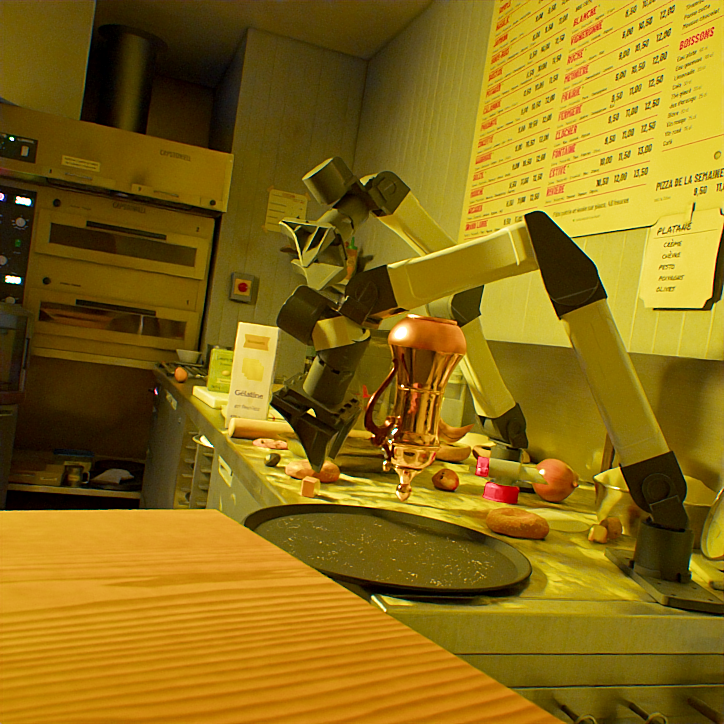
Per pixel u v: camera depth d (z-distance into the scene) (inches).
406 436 44.12
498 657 30.18
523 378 78.44
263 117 144.94
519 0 92.84
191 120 182.04
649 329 64.21
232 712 11.39
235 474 55.03
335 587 17.86
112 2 140.59
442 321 43.90
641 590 34.04
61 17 131.31
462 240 99.27
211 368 87.48
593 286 35.08
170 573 17.15
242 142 144.07
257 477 48.20
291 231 47.84
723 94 59.00
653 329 63.75
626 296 67.57
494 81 96.42
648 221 65.35
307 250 46.80
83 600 14.85
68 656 12.41
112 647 12.98
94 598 15.03
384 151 134.70
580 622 29.40
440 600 28.56
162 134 180.17
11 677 11.46
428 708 12.44
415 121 122.21
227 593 16.40
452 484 51.76
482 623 27.97
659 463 34.75
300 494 43.92
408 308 39.69
